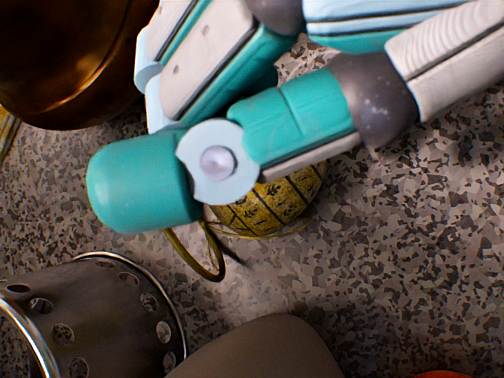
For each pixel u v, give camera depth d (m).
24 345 0.252
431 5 0.066
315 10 0.066
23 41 0.139
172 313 0.218
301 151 0.079
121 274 0.232
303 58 0.209
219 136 0.078
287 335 0.159
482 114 0.181
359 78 0.075
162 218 0.082
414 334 0.183
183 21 0.094
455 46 0.069
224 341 0.159
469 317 0.176
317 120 0.077
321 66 0.206
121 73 0.182
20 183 0.262
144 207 0.079
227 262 0.213
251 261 0.209
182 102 0.090
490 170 0.178
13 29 0.131
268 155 0.079
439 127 0.187
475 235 0.178
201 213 0.088
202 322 0.215
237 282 0.211
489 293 0.174
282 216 0.171
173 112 0.093
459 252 0.180
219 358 0.137
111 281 0.201
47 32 0.147
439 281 0.181
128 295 0.200
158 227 0.085
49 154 0.256
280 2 0.067
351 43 0.074
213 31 0.078
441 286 0.181
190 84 0.085
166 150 0.079
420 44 0.071
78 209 0.245
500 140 0.178
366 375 0.188
